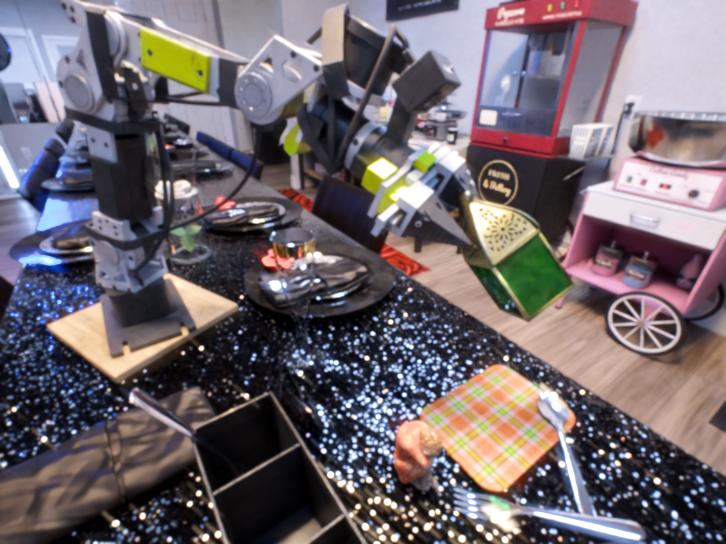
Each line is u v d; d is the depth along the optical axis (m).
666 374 1.585
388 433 0.456
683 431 1.326
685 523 0.368
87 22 0.377
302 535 0.348
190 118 4.905
